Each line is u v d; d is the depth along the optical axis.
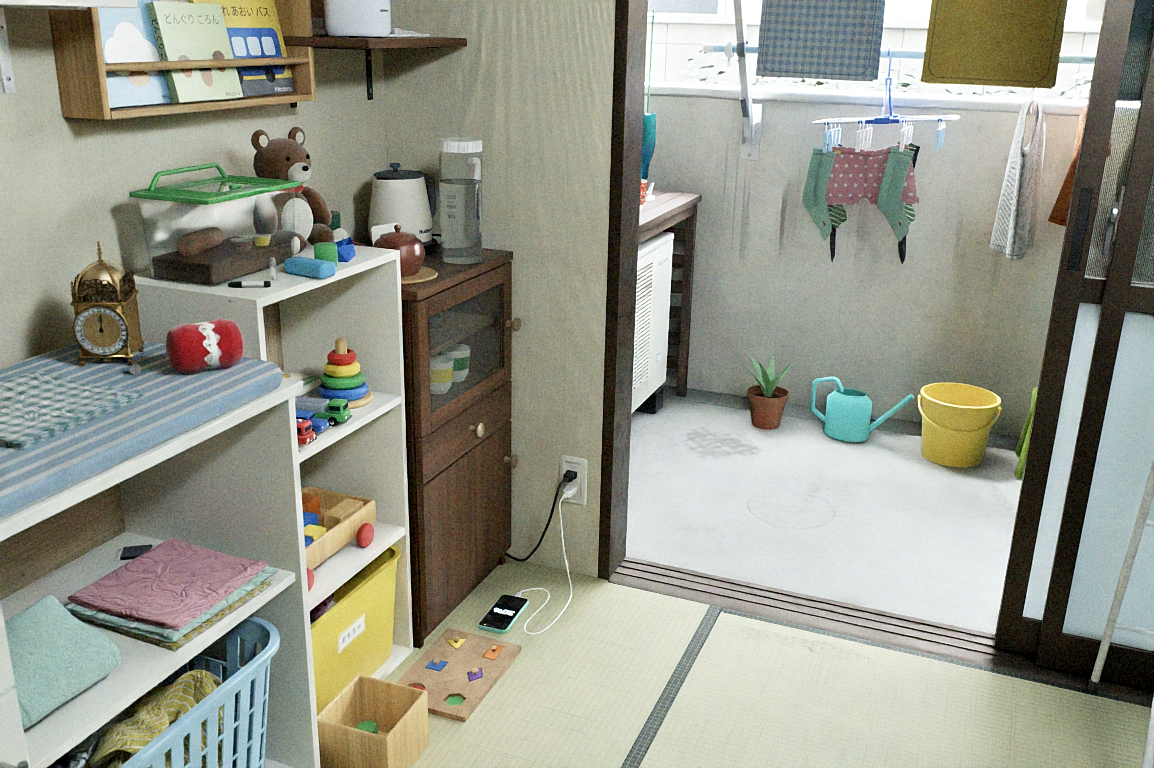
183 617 1.501
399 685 1.952
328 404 1.898
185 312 1.676
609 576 2.577
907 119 3.039
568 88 2.246
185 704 1.644
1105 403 2.048
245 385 1.481
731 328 3.817
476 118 2.347
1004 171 3.322
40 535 1.646
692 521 2.891
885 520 2.924
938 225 3.444
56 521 1.671
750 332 3.794
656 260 3.464
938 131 3.004
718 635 2.354
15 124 1.533
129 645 1.487
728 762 1.949
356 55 2.293
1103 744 2.023
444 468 2.223
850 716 2.087
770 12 3.035
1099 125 1.943
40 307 1.619
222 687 1.547
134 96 1.667
